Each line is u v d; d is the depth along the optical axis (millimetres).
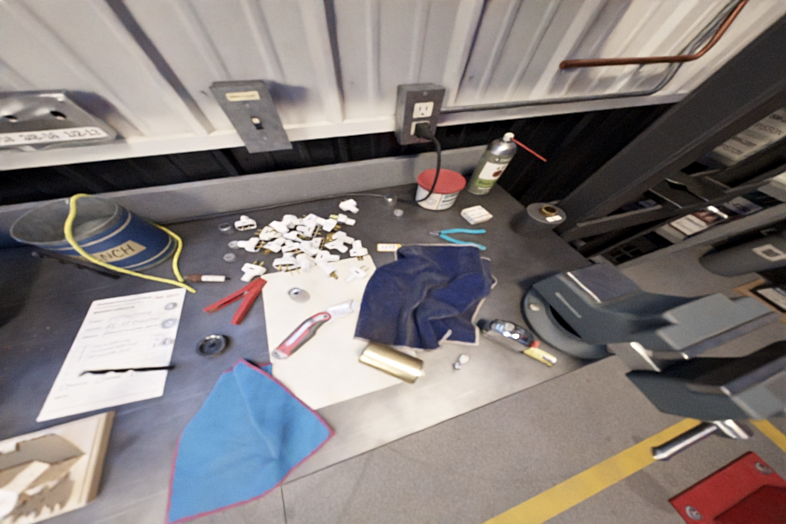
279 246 470
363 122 463
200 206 521
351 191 617
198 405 325
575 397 1078
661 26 473
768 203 987
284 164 521
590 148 808
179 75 336
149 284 435
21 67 288
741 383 214
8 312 392
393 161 561
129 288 428
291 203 578
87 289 423
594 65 477
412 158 570
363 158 568
